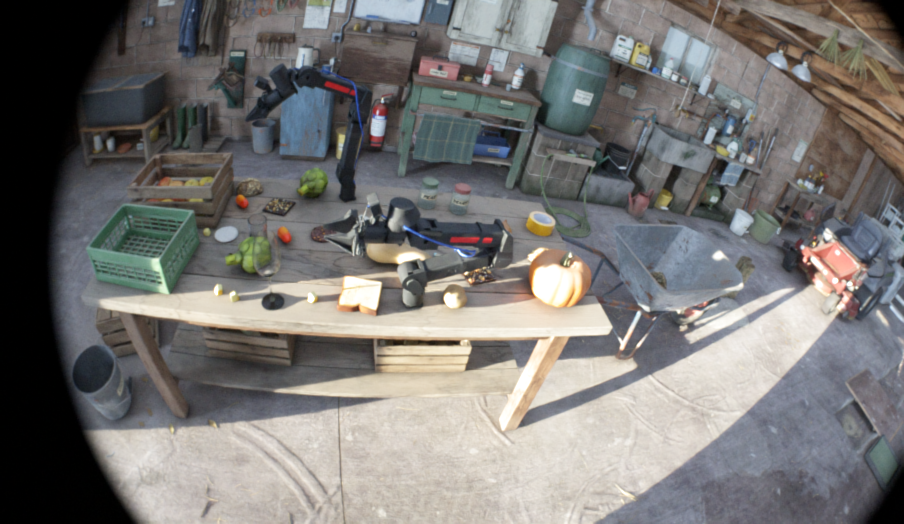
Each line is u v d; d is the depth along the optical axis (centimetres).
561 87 330.1
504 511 141.3
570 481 159.6
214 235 112.8
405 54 302.6
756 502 159.2
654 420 199.0
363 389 148.2
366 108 129.4
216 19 237.3
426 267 109.8
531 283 134.7
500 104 323.9
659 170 411.7
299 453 135.6
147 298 82.9
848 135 512.8
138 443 102.2
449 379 164.8
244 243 100.5
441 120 312.4
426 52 328.9
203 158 121.5
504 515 139.8
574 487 157.3
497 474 155.4
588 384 210.9
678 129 442.3
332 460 138.7
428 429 165.3
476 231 108.2
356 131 134.4
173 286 89.7
